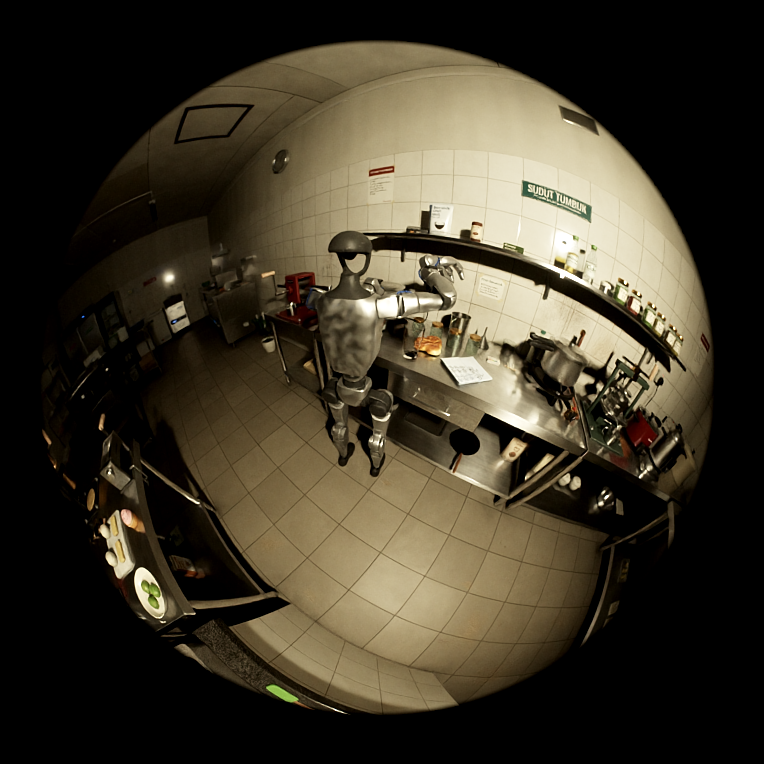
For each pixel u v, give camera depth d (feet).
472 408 2.378
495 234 2.398
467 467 3.428
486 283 3.016
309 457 4.217
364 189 3.094
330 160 2.836
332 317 1.850
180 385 5.800
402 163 2.319
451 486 3.712
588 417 1.804
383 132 1.868
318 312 1.894
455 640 0.899
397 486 3.763
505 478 3.127
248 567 1.938
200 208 6.453
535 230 1.901
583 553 1.389
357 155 2.522
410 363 2.778
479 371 2.634
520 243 2.216
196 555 1.385
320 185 3.470
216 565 1.424
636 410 1.231
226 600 0.669
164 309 9.285
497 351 3.243
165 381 5.911
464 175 1.966
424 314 4.175
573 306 2.119
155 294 7.935
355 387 2.488
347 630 1.259
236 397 5.586
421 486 3.753
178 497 2.532
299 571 2.156
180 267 9.035
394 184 2.733
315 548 2.593
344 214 3.749
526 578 1.631
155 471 1.445
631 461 0.977
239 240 7.079
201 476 3.225
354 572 2.283
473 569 2.162
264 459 4.012
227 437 4.323
